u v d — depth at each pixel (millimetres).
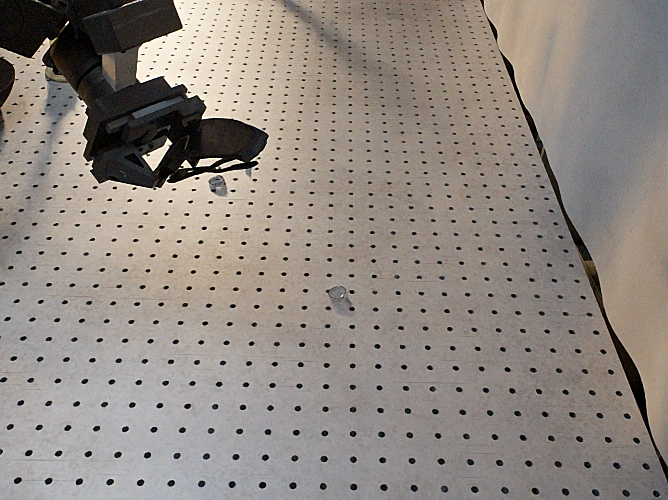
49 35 650
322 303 709
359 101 1034
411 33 1226
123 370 637
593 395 635
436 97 1049
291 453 575
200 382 629
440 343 672
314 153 923
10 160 892
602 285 732
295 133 960
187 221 806
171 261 753
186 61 1120
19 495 541
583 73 803
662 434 580
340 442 585
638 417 612
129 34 554
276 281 733
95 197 837
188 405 613
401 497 548
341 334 678
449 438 590
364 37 1208
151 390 621
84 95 652
